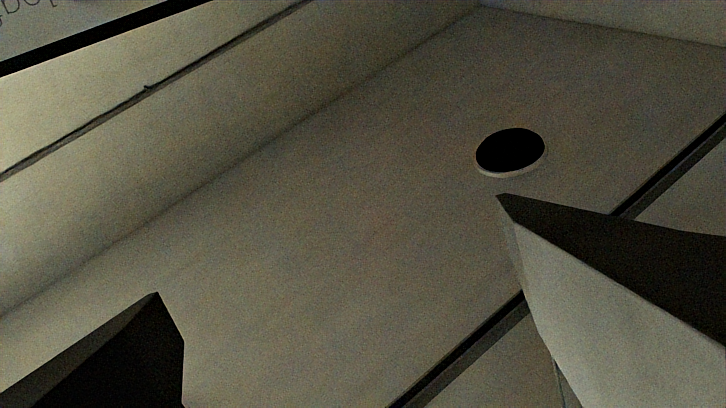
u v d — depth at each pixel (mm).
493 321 1975
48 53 364
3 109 3903
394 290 3517
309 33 4837
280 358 3382
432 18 5395
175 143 4524
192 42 4394
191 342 3627
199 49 4432
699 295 61
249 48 4620
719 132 2283
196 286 3952
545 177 3852
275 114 4872
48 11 346
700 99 3998
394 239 3803
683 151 2258
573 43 4815
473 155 4173
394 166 4303
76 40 363
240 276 3915
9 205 4067
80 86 4096
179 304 3876
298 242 4002
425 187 4068
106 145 4280
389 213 3979
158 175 4523
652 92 4166
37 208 4160
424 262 3609
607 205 3564
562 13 5074
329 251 3872
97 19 357
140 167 4440
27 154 4042
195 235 4319
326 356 3314
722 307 57
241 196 4503
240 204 4439
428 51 5280
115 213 4436
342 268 3741
